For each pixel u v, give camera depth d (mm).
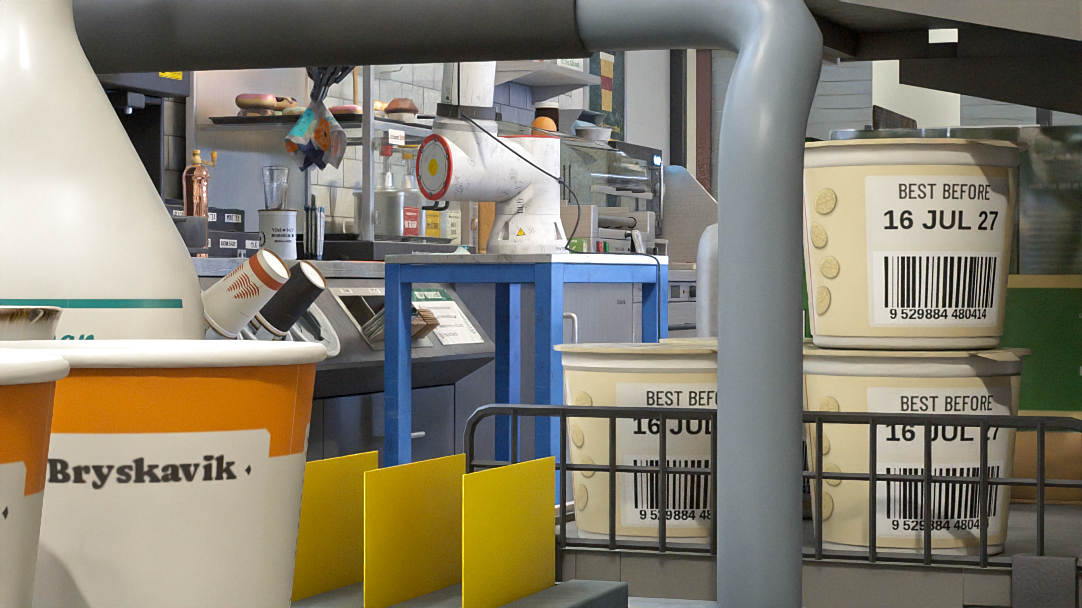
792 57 662
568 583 617
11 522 357
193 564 433
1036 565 793
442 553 614
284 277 3572
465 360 4550
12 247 663
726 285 650
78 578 428
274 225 4389
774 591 645
